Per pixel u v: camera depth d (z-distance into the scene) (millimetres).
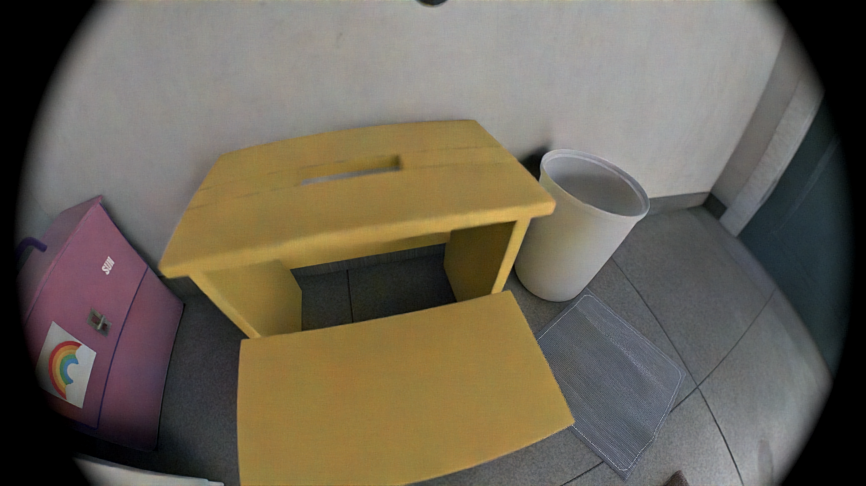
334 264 511
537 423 225
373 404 235
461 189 225
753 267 595
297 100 292
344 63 277
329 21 234
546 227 409
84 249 189
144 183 273
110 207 264
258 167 245
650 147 521
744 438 252
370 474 188
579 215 348
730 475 212
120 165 235
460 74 326
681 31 301
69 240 162
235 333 412
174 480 151
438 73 318
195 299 447
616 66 353
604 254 388
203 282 189
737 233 691
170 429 265
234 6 181
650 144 514
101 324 199
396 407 235
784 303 478
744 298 502
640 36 311
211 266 167
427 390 249
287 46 239
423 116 360
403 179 232
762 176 539
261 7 194
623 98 405
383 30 260
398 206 206
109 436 153
